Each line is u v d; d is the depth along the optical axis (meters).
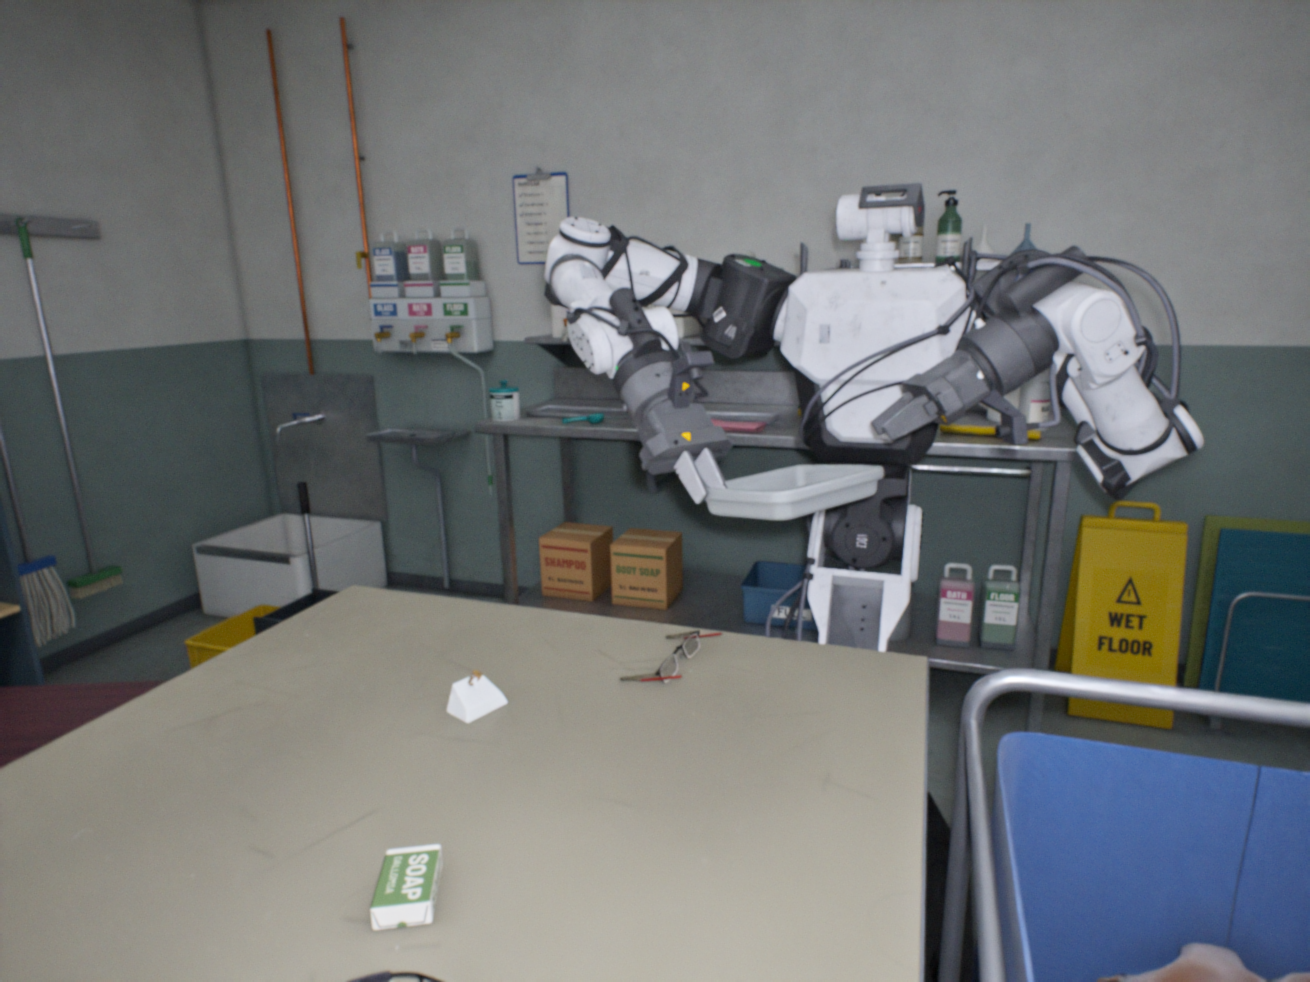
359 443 3.449
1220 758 2.186
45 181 2.688
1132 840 0.847
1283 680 2.294
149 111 3.022
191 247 3.230
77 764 0.776
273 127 3.212
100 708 1.655
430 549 3.475
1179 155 2.274
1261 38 2.153
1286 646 2.280
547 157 2.875
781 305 1.260
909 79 2.445
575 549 2.737
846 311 1.164
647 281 1.253
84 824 0.687
